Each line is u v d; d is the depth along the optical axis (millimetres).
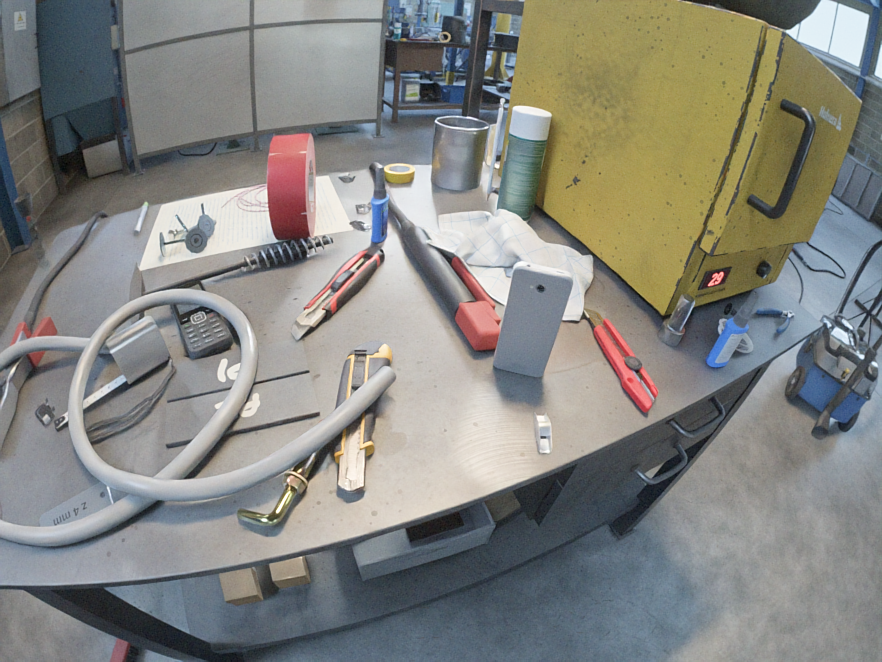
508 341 414
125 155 2800
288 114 3273
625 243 556
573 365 457
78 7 1716
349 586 812
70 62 1984
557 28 552
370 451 345
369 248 566
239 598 692
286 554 271
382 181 559
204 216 572
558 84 593
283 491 295
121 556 231
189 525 269
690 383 452
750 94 328
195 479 274
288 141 501
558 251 567
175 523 267
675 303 512
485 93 1695
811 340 1585
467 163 750
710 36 338
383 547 892
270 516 276
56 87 2034
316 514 300
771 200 422
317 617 744
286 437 349
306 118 3369
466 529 950
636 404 421
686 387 446
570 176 628
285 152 491
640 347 492
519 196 668
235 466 318
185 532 264
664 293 509
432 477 339
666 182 465
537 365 425
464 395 410
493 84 4489
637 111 473
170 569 238
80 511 244
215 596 725
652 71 429
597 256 648
